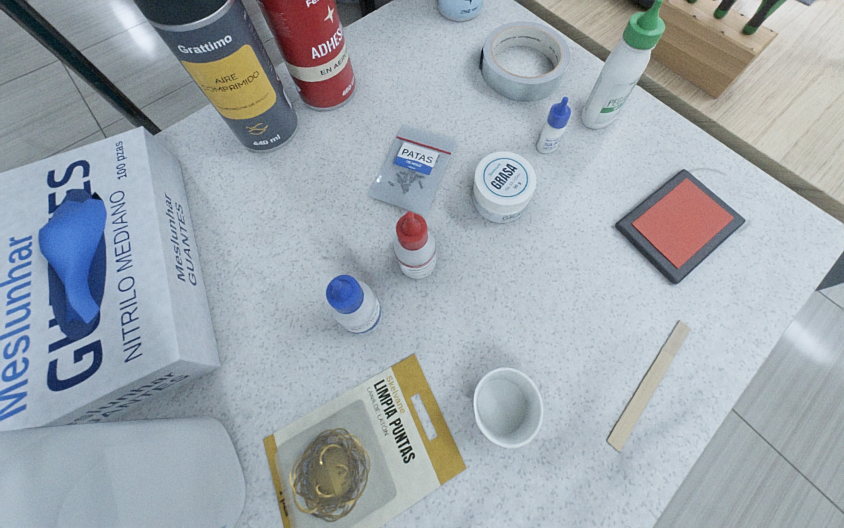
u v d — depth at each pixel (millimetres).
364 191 417
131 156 366
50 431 188
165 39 310
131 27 1798
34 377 280
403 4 557
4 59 1701
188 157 438
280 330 351
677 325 351
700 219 390
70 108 1576
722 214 392
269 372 335
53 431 189
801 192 433
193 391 329
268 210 407
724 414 321
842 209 412
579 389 329
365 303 309
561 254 384
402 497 294
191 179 425
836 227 396
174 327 295
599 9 551
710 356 341
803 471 1018
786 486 1003
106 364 283
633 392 328
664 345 343
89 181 354
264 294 367
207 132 454
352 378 333
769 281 371
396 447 309
